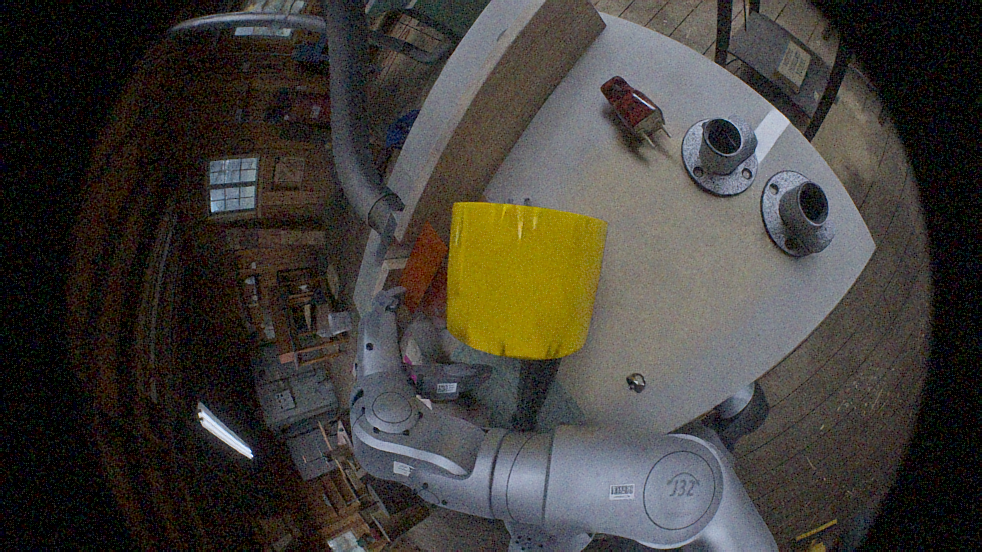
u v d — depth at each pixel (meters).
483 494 0.118
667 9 0.527
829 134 0.267
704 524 0.073
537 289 0.166
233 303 3.601
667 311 0.209
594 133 0.220
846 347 0.380
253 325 4.349
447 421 0.162
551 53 0.185
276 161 2.620
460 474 0.128
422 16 0.864
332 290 3.627
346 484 5.629
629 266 0.227
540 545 0.165
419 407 0.171
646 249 0.213
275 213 3.164
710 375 0.187
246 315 3.950
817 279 0.107
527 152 0.274
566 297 0.172
